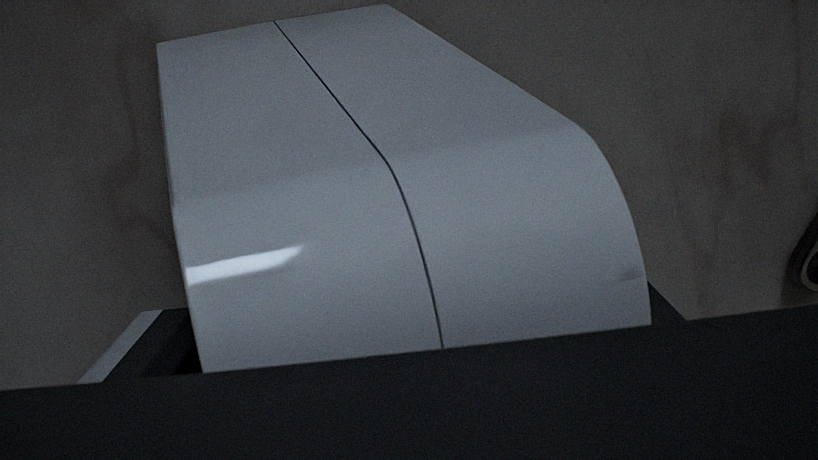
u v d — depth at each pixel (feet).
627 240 0.298
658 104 0.687
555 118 0.334
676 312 0.365
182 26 0.594
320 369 0.233
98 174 0.612
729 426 0.187
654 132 0.693
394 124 0.347
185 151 0.350
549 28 0.650
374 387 0.221
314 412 0.213
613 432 0.191
